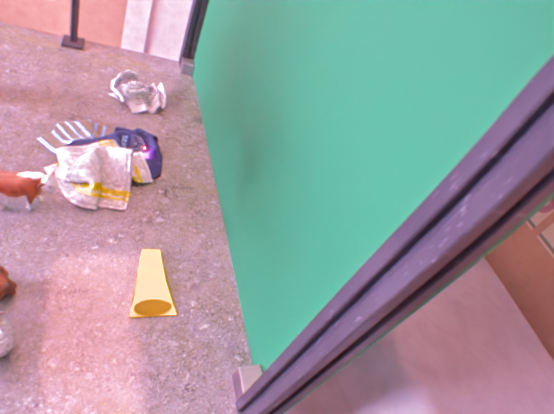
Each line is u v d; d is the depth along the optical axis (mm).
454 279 272
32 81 852
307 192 469
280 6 587
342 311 332
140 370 519
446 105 286
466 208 221
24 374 456
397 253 271
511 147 206
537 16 224
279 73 573
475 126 262
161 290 611
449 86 285
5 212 600
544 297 792
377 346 611
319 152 450
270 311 543
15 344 475
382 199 344
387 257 278
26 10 1574
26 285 535
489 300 777
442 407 538
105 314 554
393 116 339
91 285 576
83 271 587
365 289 307
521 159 192
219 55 896
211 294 648
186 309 611
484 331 702
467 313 720
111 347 525
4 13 1568
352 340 323
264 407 450
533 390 642
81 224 644
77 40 1030
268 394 442
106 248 631
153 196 753
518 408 599
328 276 414
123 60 1070
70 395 462
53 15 1612
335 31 437
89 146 756
